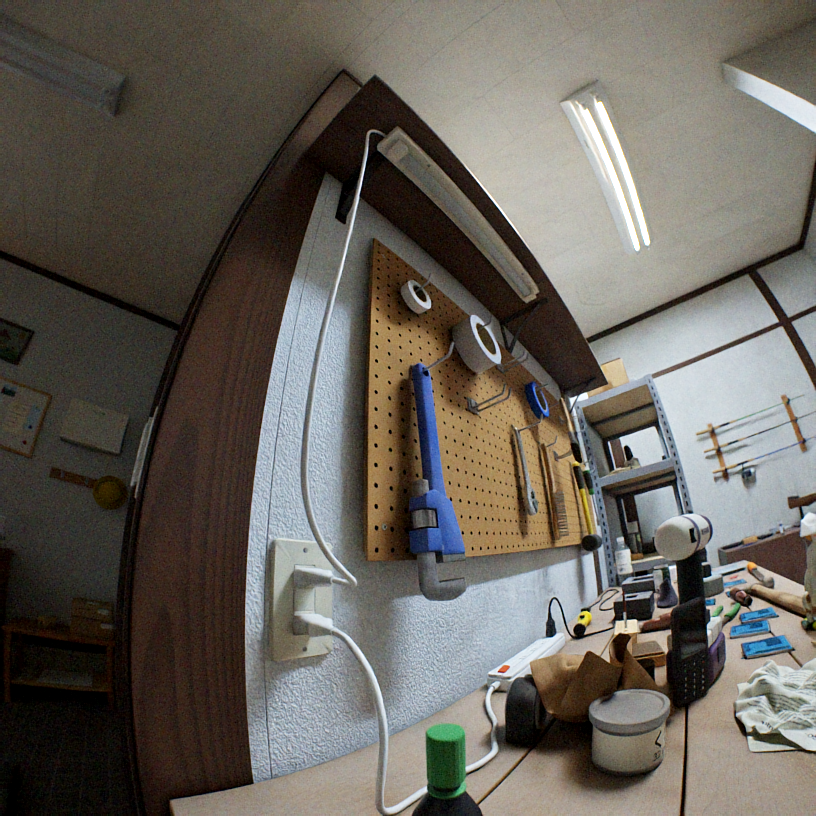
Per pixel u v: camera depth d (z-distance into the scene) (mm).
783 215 1219
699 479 1844
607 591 1057
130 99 833
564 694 241
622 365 1457
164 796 112
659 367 2278
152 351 2213
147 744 129
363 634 319
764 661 195
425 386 475
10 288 1305
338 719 254
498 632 500
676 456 1151
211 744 162
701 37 549
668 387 2188
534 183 1523
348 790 172
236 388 305
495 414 703
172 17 570
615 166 1302
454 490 496
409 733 279
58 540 1327
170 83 842
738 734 117
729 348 1841
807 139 691
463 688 393
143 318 2202
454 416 567
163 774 123
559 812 120
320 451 366
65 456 1517
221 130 1143
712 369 1931
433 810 92
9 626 771
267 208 410
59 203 1159
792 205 1117
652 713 159
